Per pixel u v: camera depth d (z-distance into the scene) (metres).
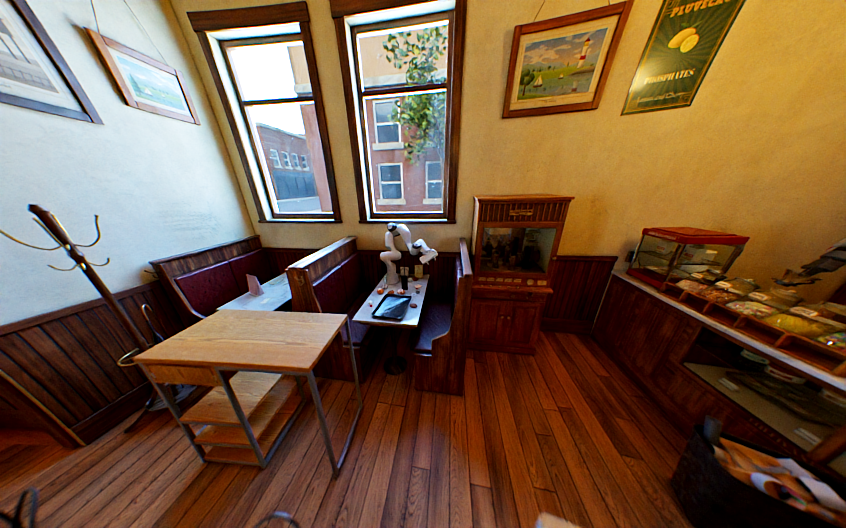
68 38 1.725
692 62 1.797
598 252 2.414
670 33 1.759
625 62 1.842
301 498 1.426
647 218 2.221
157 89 2.090
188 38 2.311
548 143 2.113
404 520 1.320
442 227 2.596
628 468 1.545
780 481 1.146
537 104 2.006
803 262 2.189
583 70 1.873
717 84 1.827
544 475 1.498
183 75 2.287
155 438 1.823
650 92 1.882
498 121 2.112
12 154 1.530
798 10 1.682
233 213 2.768
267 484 1.500
